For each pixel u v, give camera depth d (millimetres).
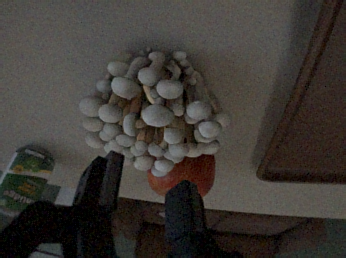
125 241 2182
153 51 183
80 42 183
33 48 192
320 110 205
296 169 302
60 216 80
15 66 213
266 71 184
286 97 204
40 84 232
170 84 139
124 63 165
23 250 64
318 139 242
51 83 229
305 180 299
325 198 389
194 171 247
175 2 146
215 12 148
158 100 157
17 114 286
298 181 300
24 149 343
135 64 162
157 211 1673
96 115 177
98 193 103
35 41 185
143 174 386
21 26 172
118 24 165
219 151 296
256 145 274
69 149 348
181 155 163
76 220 86
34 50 194
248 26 153
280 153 275
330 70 167
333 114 206
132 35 172
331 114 207
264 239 1954
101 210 92
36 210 76
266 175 306
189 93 167
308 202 413
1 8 159
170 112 147
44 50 193
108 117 164
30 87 238
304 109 207
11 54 200
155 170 200
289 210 461
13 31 177
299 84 165
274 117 229
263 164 271
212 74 195
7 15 164
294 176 304
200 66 190
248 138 265
